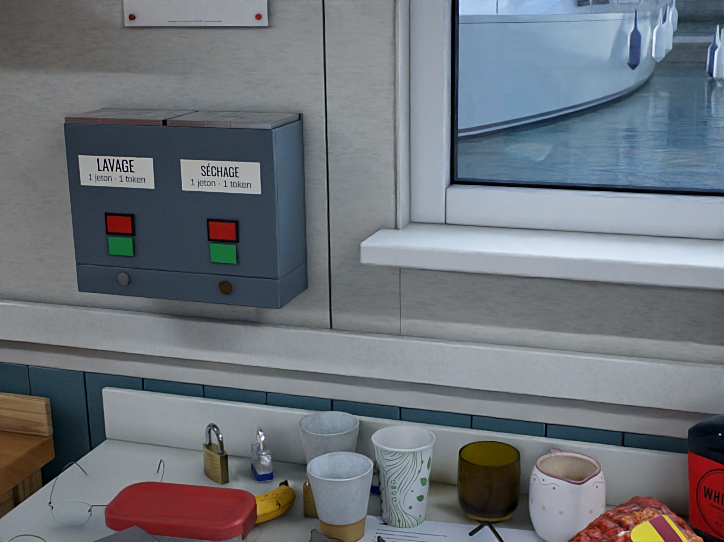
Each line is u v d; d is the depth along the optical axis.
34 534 1.341
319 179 1.441
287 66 1.415
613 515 1.144
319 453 1.409
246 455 1.545
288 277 1.411
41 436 1.655
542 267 1.288
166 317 1.548
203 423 1.555
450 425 1.470
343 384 1.503
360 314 1.473
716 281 1.228
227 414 1.538
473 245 1.332
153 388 1.608
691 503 1.289
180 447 1.578
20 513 1.395
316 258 1.472
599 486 1.278
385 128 1.394
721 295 1.314
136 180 1.408
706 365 1.327
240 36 1.425
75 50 1.507
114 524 1.242
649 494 1.369
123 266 1.449
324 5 1.386
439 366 1.430
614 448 1.370
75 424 1.670
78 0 1.486
